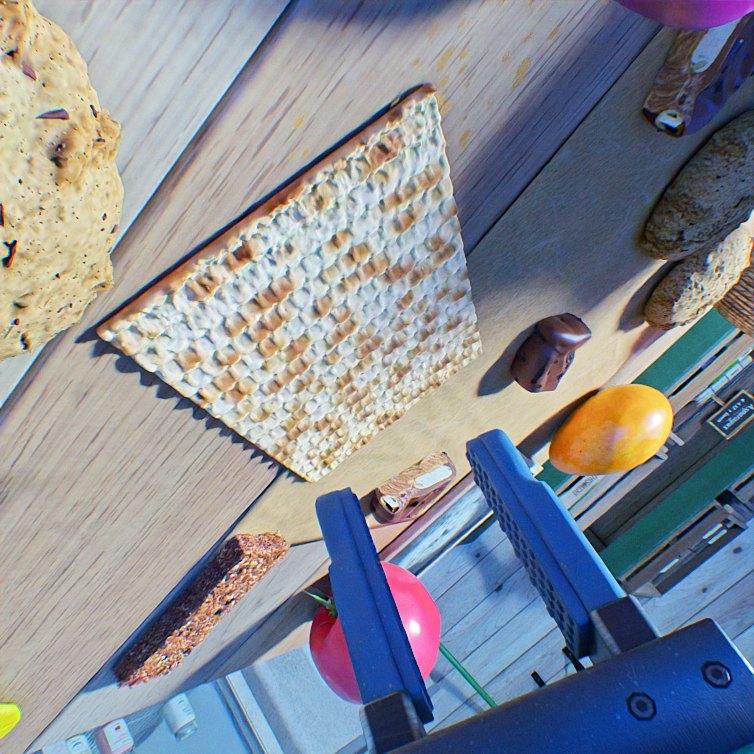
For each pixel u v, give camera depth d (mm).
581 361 449
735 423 1719
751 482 1750
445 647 2510
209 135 140
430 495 394
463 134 189
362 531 154
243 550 299
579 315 374
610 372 524
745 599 2032
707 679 107
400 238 205
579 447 506
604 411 501
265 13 126
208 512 272
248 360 202
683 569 2047
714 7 128
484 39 168
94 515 220
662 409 502
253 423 231
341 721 1958
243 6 123
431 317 253
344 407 268
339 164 163
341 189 170
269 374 215
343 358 240
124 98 122
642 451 496
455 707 2456
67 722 355
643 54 216
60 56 96
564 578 134
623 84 222
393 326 242
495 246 251
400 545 494
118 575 264
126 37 114
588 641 133
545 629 2328
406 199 189
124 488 220
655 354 584
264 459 267
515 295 298
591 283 347
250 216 161
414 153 179
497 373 361
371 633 134
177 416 208
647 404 499
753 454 1750
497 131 200
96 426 187
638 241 343
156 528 254
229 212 158
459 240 226
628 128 247
